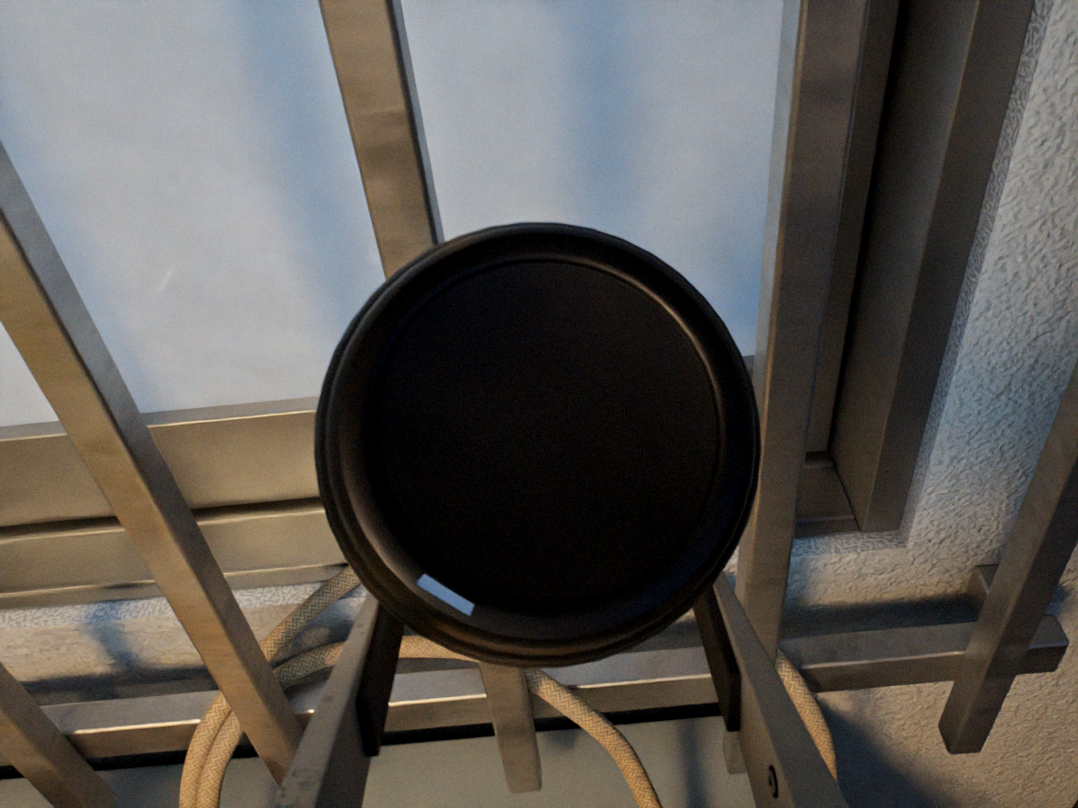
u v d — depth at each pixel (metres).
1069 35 0.269
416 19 0.327
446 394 0.124
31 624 0.431
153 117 0.345
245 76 0.337
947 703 0.423
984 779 0.582
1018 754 0.562
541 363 0.126
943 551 0.426
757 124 0.359
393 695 0.407
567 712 0.394
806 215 0.233
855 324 0.410
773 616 0.347
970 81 0.287
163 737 0.412
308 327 0.413
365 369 0.121
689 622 0.453
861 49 0.206
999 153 0.302
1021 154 0.294
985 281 0.326
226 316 0.406
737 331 0.426
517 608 0.117
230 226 0.377
